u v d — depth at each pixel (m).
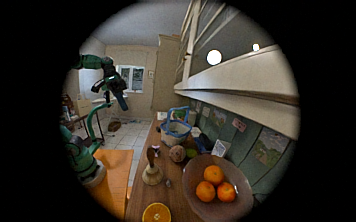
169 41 0.777
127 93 2.182
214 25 0.288
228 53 0.288
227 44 0.228
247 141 0.252
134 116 2.491
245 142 0.260
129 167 0.327
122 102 0.190
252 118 0.085
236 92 0.115
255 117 0.081
